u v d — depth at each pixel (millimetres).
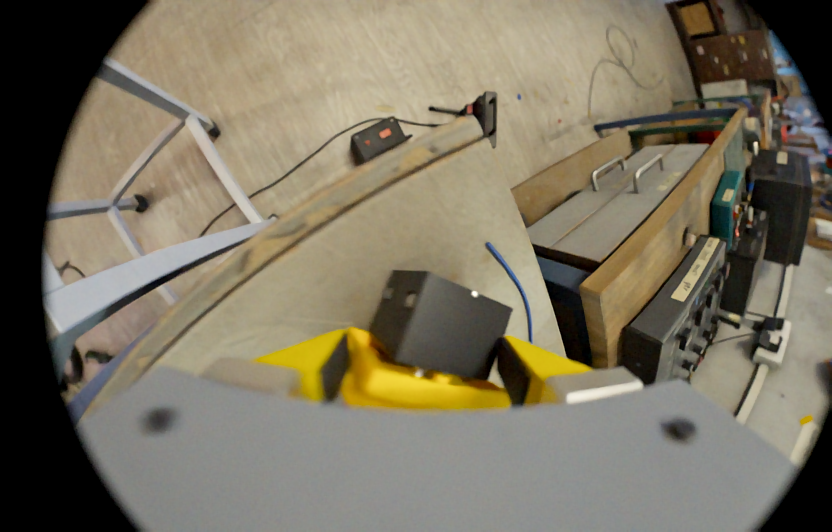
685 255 282
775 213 398
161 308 622
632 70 1177
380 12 657
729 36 892
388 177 120
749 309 514
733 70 1083
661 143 1137
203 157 588
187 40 410
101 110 313
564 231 341
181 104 359
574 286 254
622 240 261
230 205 672
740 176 276
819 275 349
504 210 148
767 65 748
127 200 424
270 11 507
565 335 416
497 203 145
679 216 248
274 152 689
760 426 283
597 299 216
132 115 402
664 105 1390
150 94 242
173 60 414
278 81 619
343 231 118
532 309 177
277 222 105
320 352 77
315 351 77
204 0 368
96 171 376
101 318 93
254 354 113
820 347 250
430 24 735
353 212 117
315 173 762
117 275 114
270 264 108
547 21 889
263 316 111
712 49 1128
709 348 533
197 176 595
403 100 799
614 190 374
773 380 326
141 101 404
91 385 162
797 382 265
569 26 937
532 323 181
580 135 1127
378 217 123
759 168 427
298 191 756
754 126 344
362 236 122
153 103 268
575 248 294
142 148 464
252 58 552
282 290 113
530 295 173
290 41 584
